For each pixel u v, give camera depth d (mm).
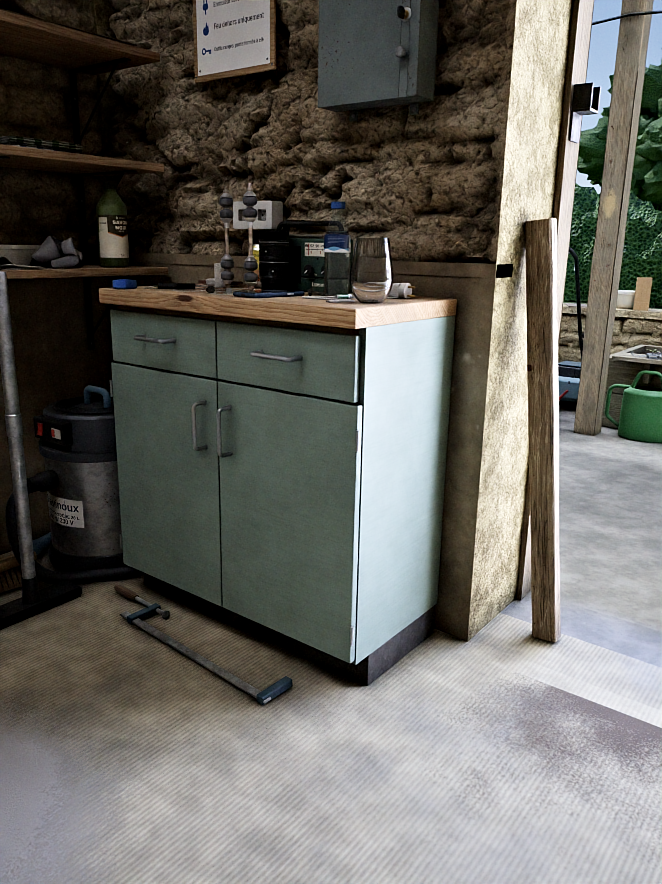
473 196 1638
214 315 1639
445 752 1432
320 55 1667
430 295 1707
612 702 1601
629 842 1222
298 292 1650
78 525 2119
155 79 2163
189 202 2140
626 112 3475
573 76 1701
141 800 1296
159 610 1928
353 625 1549
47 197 2229
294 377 1502
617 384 3875
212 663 1696
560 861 1182
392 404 1514
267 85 1933
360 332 1399
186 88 2106
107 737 1458
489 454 1738
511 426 1817
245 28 1871
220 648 1787
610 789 1341
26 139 1875
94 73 2227
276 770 1376
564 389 4405
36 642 1800
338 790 1328
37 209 2204
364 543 1522
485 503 1771
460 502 1766
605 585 2159
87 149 2302
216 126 2083
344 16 1609
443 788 1336
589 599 2071
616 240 3617
